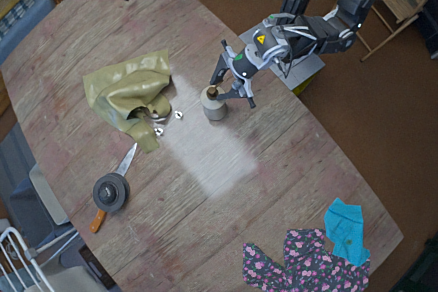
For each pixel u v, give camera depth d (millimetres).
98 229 660
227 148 700
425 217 1377
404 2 1102
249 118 711
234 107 715
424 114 1472
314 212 677
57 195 682
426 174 1416
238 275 654
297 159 696
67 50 747
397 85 1498
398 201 1395
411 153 1436
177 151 700
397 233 664
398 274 1328
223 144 702
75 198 681
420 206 1388
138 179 689
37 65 742
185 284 650
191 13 758
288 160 696
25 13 1084
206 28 750
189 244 666
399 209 1388
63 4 778
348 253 656
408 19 1087
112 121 696
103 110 686
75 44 749
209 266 658
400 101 1483
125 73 720
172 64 733
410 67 1519
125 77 665
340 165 694
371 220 671
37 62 744
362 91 1489
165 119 711
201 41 743
